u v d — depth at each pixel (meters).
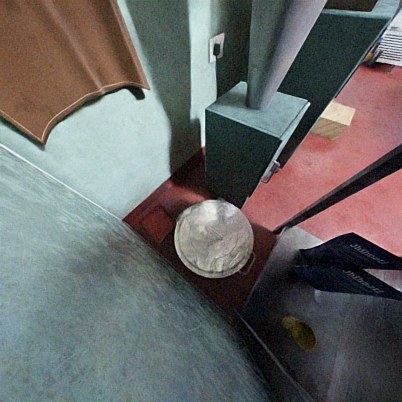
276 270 0.653
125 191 0.781
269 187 1.097
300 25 0.343
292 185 1.102
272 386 0.240
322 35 0.544
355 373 0.439
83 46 0.370
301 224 0.945
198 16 0.588
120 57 0.436
